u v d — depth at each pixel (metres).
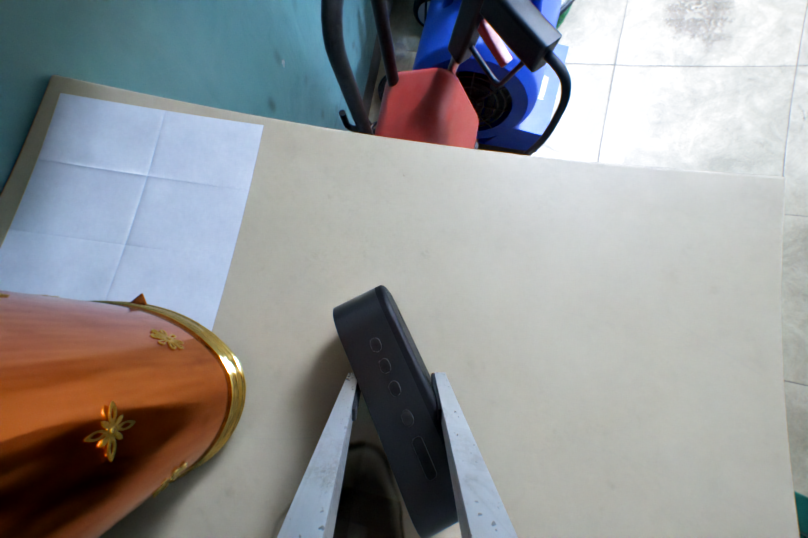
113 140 0.300
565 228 0.257
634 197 0.257
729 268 0.243
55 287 0.278
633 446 0.227
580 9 1.264
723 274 0.243
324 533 0.114
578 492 0.225
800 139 1.119
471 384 0.240
